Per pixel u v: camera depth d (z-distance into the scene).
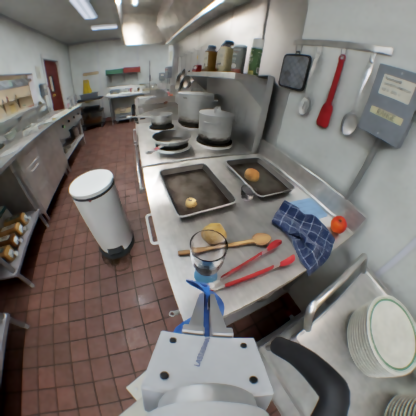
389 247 0.498
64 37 1.996
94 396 0.533
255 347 0.117
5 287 0.791
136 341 0.879
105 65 3.491
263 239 0.555
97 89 3.829
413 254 0.404
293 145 0.877
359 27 0.346
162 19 1.733
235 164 0.938
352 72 0.463
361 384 0.255
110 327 0.904
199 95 1.170
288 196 0.770
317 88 0.634
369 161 0.502
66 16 1.222
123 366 0.733
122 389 0.621
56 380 0.513
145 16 1.842
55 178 1.664
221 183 0.741
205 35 1.356
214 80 1.300
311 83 0.651
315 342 0.372
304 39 0.570
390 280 0.492
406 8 0.185
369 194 0.556
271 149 0.990
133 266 1.308
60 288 0.995
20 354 0.516
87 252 1.308
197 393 0.060
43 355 0.589
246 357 0.105
